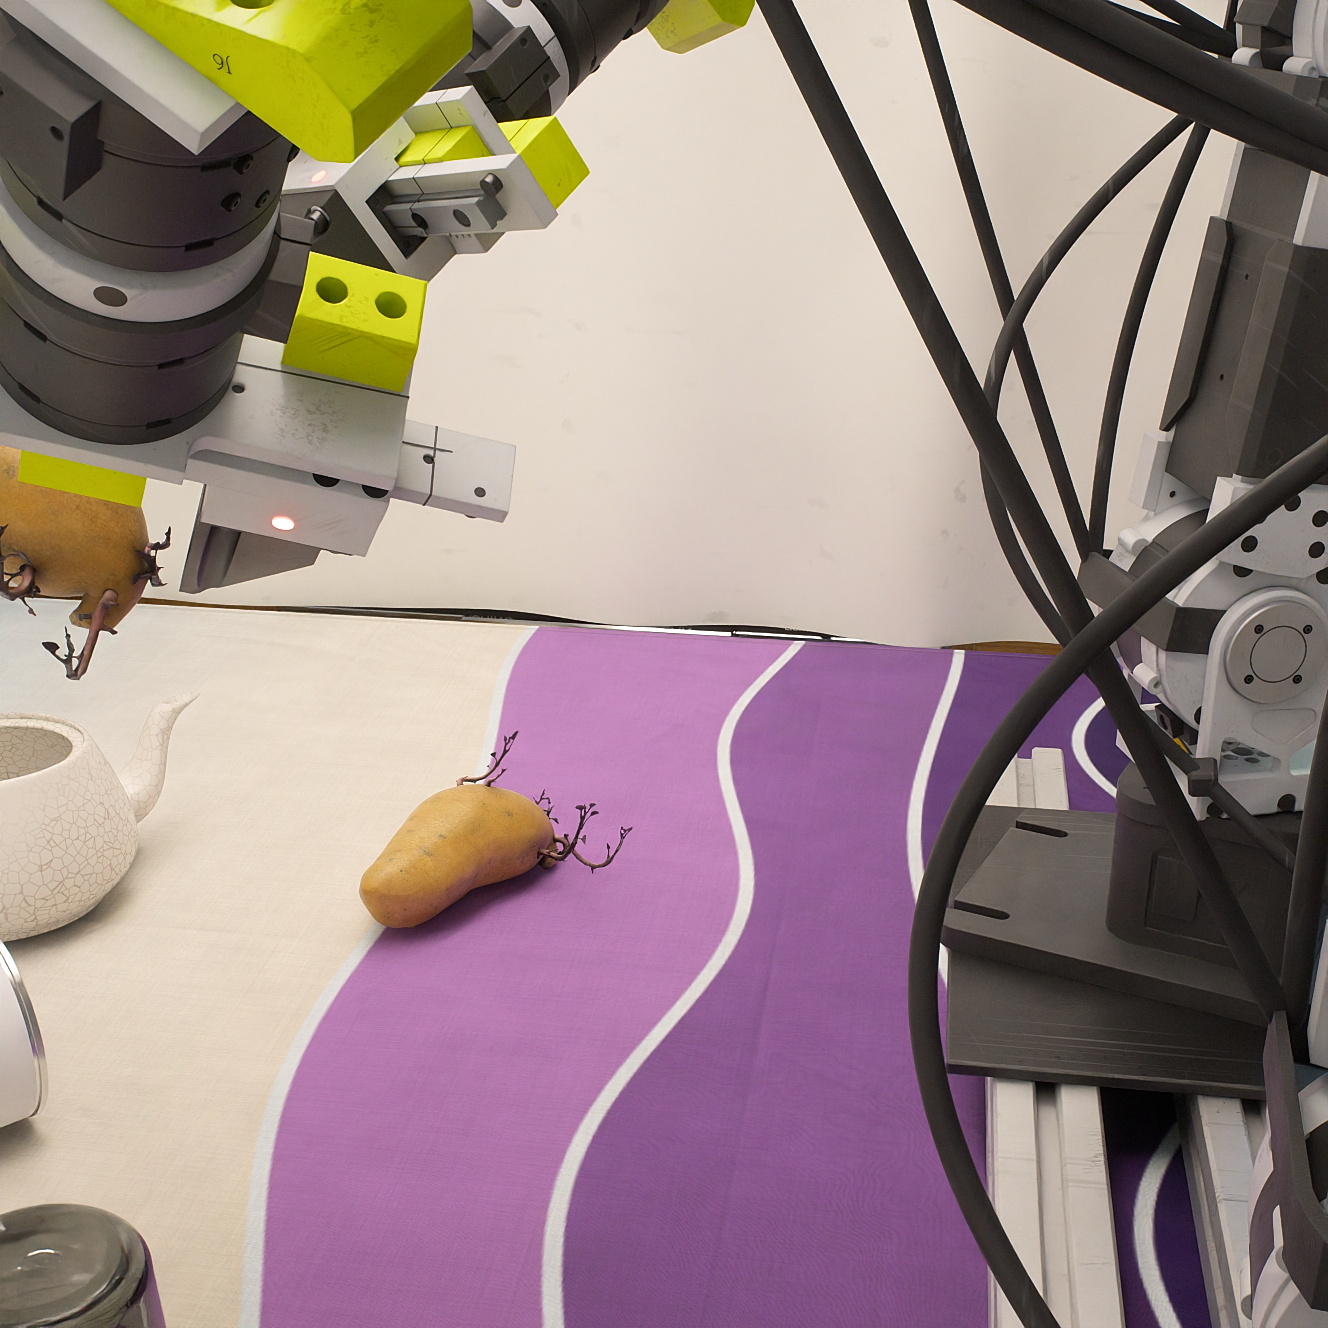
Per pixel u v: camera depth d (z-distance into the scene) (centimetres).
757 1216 72.3
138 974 88.1
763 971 88.6
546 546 130.0
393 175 54.4
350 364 46.1
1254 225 71.4
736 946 90.7
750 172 118.4
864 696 118.8
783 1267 69.6
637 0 62.3
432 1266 69.6
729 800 105.2
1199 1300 68.1
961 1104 79.0
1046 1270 64.5
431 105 54.0
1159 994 77.6
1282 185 69.7
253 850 99.5
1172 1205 73.0
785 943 91.0
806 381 123.1
